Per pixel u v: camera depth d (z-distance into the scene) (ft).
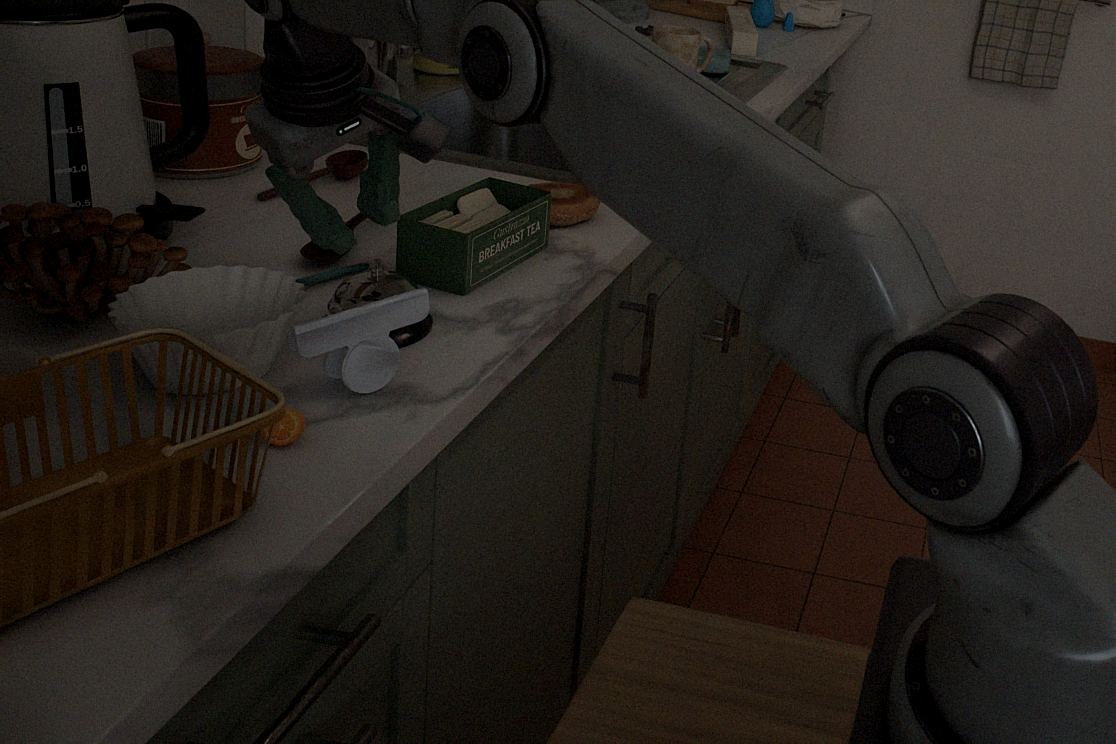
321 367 2.612
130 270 2.571
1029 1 8.890
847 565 6.613
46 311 2.571
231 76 3.554
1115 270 9.654
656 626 2.437
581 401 3.844
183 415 2.343
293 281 2.647
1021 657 1.232
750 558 6.529
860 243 1.381
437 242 3.062
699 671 2.330
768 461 7.551
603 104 1.604
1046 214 9.580
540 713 4.019
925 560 1.758
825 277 1.407
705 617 2.489
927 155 9.540
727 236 1.505
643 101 1.560
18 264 2.535
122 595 1.838
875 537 6.924
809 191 1.443
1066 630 1.242
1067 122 9.354
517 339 2.898
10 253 2.521
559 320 3.131
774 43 7.372
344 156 3.845
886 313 1.365
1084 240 9.609
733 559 6.495
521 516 3.459
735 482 7.249
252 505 2.048
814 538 6.813
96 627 1.765
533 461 3.478
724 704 2.255
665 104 1.546
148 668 1.705
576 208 3.672
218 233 3.216
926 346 1.316
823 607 6.221
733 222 1.495
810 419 8.180
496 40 1.664
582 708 2.186
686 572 6.316
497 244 3.199
